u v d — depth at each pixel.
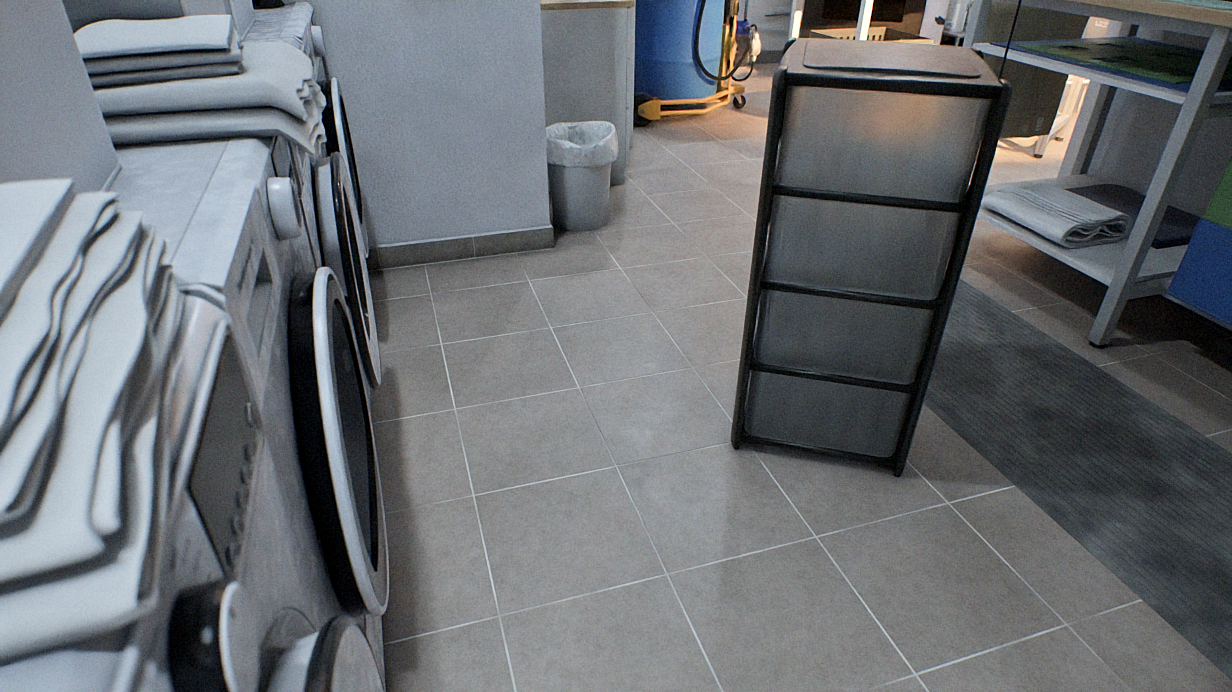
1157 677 1.197
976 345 2.080
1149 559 1.407
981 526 1.489
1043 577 1.377
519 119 2.376
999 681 1.194
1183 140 1.750
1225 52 1.641
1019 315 2.239
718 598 1.336
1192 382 1.933
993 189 2.619
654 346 2.077
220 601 0.356
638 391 1.890
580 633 1.272
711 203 3.032
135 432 0.352
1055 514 1.513
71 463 0.296
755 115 4.239
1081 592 1.347
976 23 2.302
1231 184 1.737
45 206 0.434
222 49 0.902
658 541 1.454
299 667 0.508
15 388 0.300
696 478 1.611
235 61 0.896
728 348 2.070
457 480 1.602
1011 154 3.637
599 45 2.879
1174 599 1.325
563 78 2.904
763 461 1.660
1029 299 2.328
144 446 0.347
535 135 2.420
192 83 0.860
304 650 0.535
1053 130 3.571
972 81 1.196
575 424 1.772
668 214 2.926
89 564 0.287
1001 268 2.521
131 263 0.455
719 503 1.545
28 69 0.584
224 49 0.902
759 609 1.316
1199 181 2.424
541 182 2.511
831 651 1.243
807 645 1.253
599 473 1.623
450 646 1.249
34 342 0.319
